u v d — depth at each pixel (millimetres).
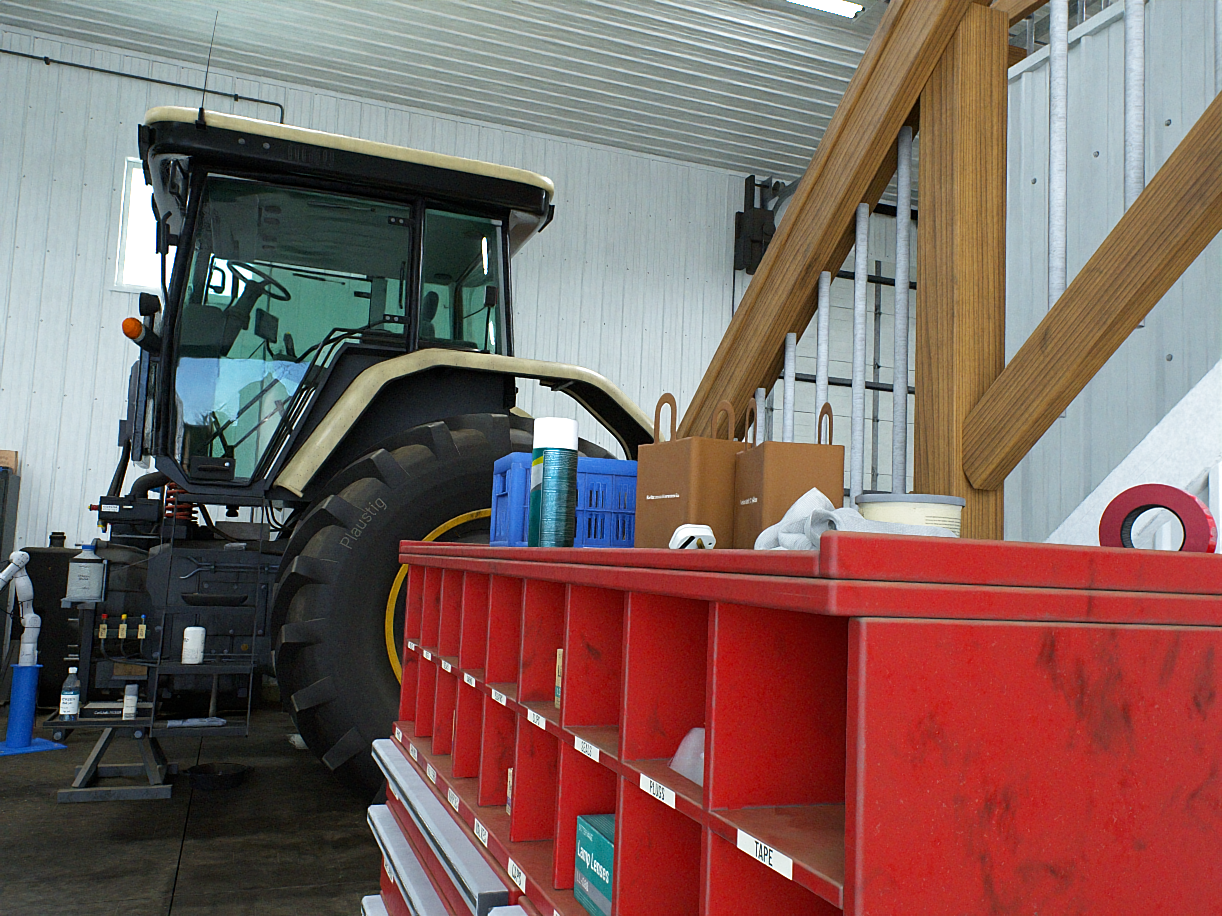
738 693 641
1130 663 548
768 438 10358
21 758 6215
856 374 1687
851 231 1770
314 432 5139
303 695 4576
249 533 5781
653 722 782
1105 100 2791
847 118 1598
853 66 8546
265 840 4687
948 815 500
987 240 1408
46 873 4121
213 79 9086
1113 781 538
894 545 501
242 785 5734
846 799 493
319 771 6168
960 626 511
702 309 10652
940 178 1432
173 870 4213
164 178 5480
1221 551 1081
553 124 9963
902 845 489
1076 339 1191
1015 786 516
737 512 1380
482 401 5891
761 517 1246
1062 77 1308
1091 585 544
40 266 8480
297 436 5510
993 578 521
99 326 8595
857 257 1708
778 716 650
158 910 3754
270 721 7846
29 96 8554
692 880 784
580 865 872
